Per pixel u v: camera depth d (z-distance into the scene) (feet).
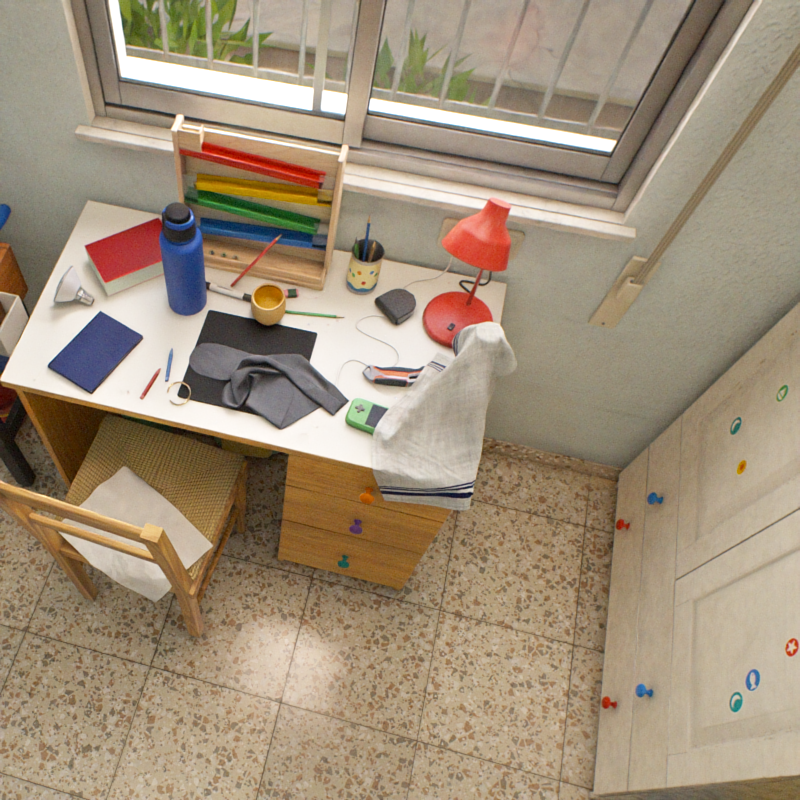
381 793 6.356
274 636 6.935
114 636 6.958
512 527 7.353
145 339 5.374
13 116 5.431
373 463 4.918
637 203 4.684
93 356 5.274
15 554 7.314
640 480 6.749
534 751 6.479
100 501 5.826
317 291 5.532
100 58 4.927
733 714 4.499
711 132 4.160
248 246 5.653
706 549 5.292
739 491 5.061
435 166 4.958
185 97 5.022
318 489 5.443
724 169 4.214
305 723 6.606
